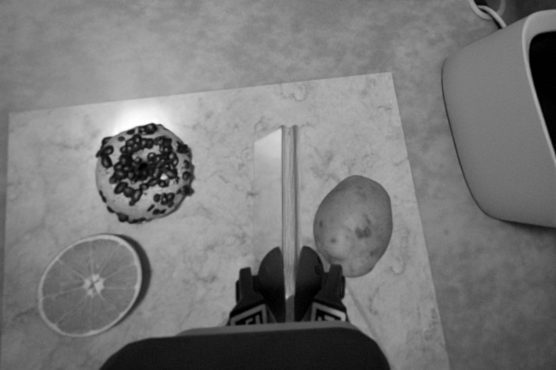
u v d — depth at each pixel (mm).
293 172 418
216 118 411
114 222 361
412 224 439
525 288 460
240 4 456
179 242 371
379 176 443
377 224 359
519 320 447
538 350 444
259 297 204
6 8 386
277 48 454
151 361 66
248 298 203
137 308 348
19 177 350
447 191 465
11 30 382
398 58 495
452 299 432
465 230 458
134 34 413
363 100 463
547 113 467
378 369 65
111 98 391
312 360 65
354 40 485
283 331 74
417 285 422
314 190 419
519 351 438
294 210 408
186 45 425
